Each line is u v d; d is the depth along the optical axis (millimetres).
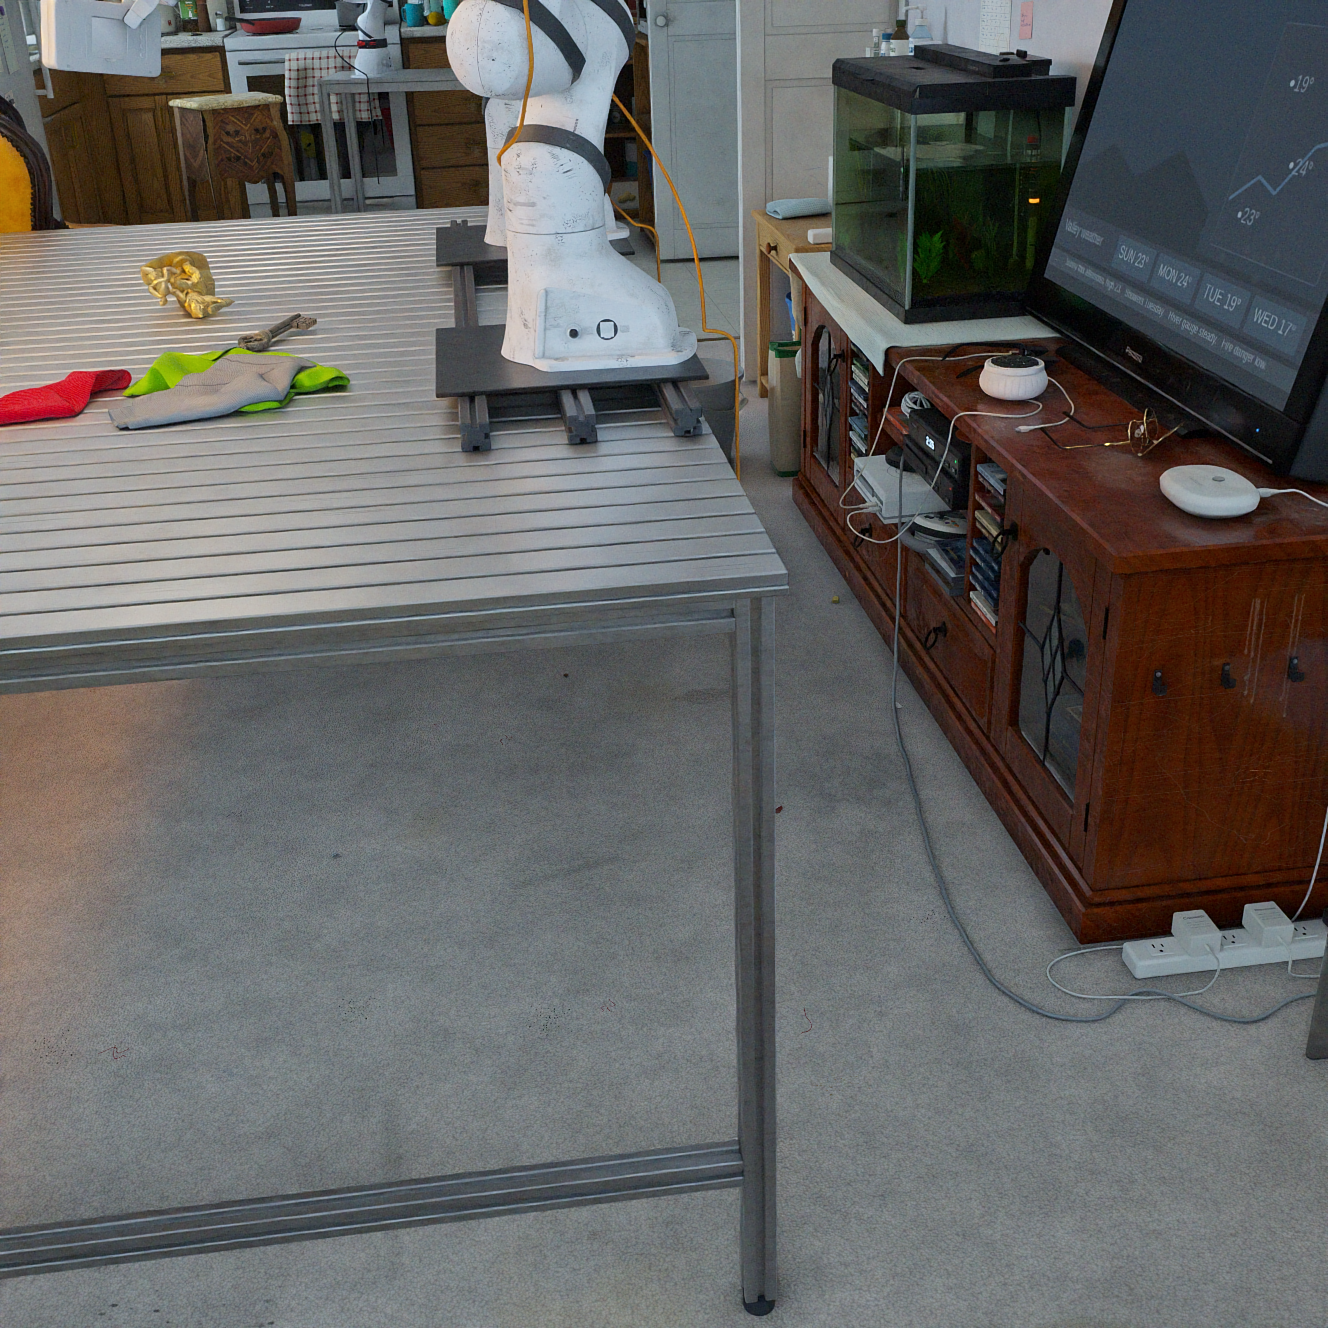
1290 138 2185
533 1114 1928
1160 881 2192
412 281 2337
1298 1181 1787
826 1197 1788
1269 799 2158
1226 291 2297
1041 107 2856
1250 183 2271
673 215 6509
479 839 2509
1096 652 2093
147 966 2231
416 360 1915
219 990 2175
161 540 1386
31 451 1629
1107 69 2778
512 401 1738
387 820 2572
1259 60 2290
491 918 2310
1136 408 2474
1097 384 2604
